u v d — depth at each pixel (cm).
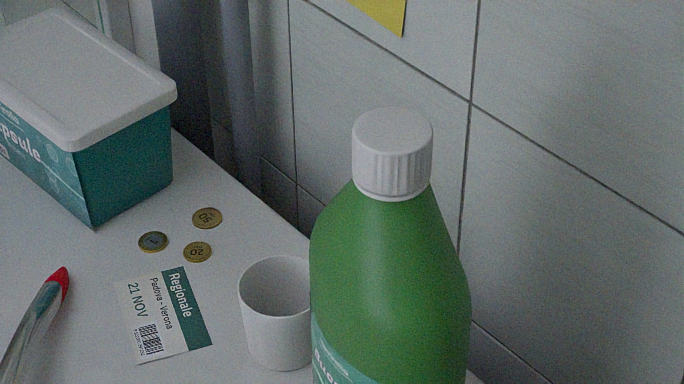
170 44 95.8
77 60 88.1
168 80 85.7
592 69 64.6
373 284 55.4
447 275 55.2
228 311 80.8
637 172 65.4
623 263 69.8
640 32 60.5
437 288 54.9
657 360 71.4
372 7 78.4
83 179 83.8
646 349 71.8
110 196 86.7
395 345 56.0
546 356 80.9
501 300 82.3
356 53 82.7
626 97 63.5
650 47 60.5
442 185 81.6
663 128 62.3
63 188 86.9
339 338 59.2
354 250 55.6
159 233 86.9
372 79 82.6
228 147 106.9
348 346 58.7
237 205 89.7
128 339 78.8
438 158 80.5
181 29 94.9
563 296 76.2
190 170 93.1
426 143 52.2
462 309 55.9
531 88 69.4
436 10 73.3
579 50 64.7
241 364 77.0
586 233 71.3
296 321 72.8
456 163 79.0
